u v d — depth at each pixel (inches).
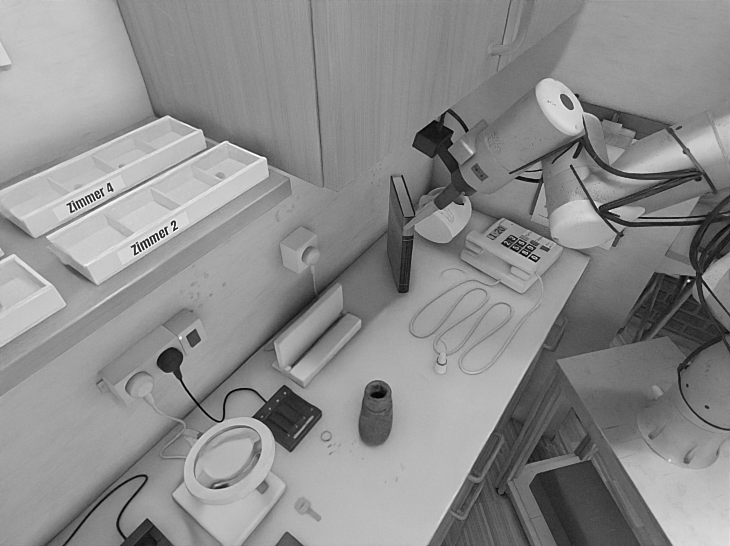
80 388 27.06
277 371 39.12
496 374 38.98
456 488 32.43
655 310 84.15
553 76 41.41
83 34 19.57
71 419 27.46
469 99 47.45
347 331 40.65
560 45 39.66
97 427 29.38
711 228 46.22
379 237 51.44
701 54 34.43
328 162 17.97
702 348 33.76
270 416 35.46
